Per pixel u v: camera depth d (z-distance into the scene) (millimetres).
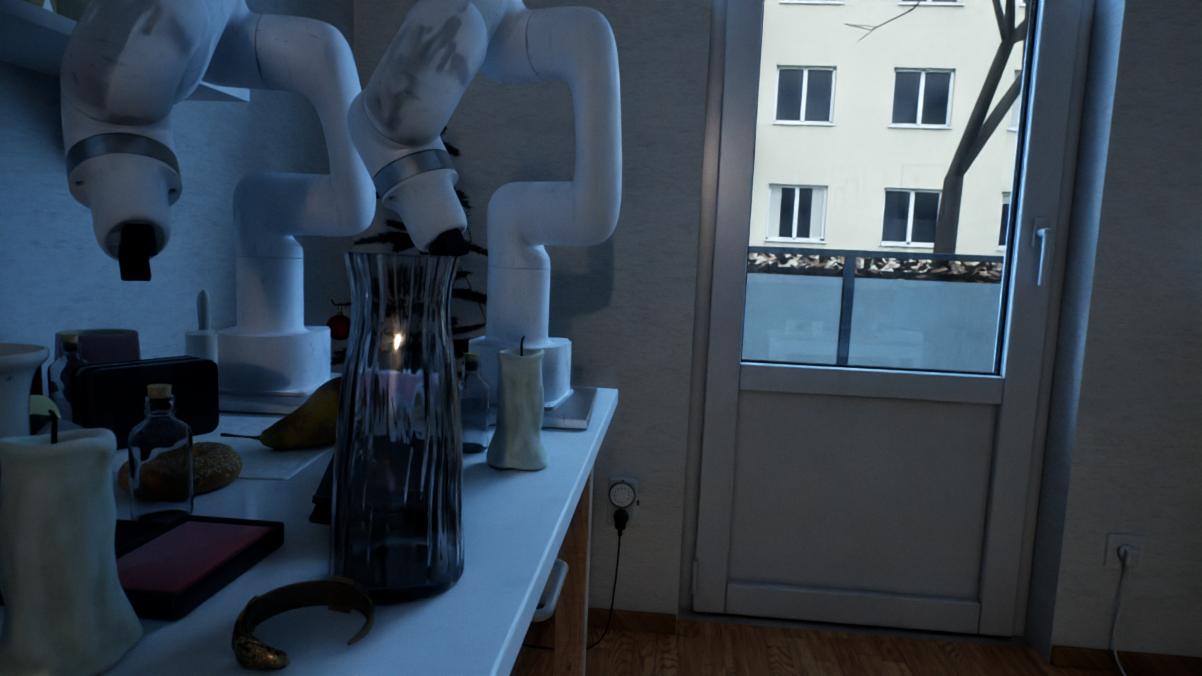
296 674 352
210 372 774
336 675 352
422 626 401
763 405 1902
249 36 779
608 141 846
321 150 1639
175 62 589
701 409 1912
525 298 914
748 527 1940
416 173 679
